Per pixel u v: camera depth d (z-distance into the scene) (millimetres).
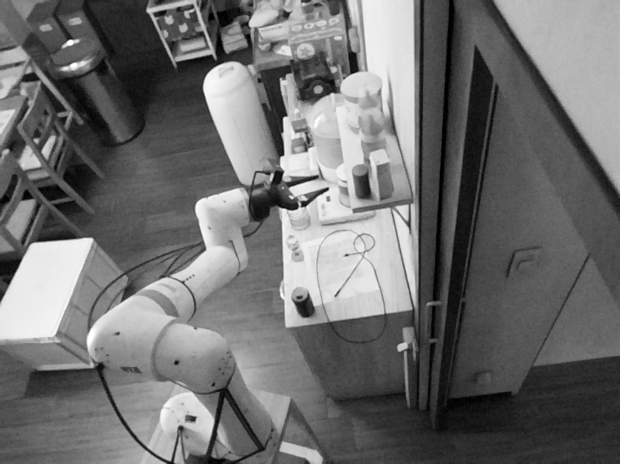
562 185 301
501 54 371
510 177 976
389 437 2097
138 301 954
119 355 865
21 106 3110
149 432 2307
